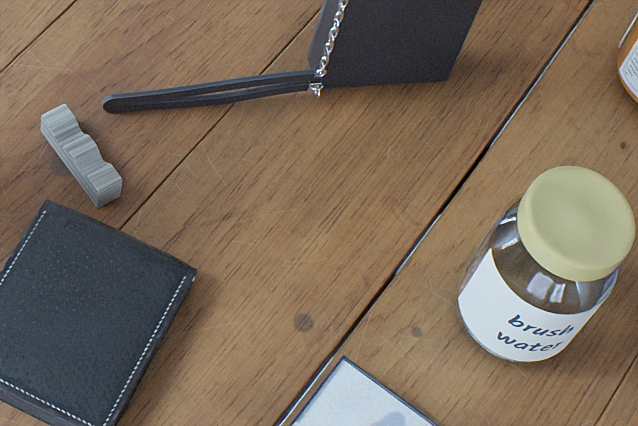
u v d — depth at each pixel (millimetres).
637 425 700
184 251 743
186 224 752
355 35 759
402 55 782
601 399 707
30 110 787
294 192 766
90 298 705
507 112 801
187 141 780
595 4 849
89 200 757
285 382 706
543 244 631
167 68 806
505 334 688
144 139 780
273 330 721
